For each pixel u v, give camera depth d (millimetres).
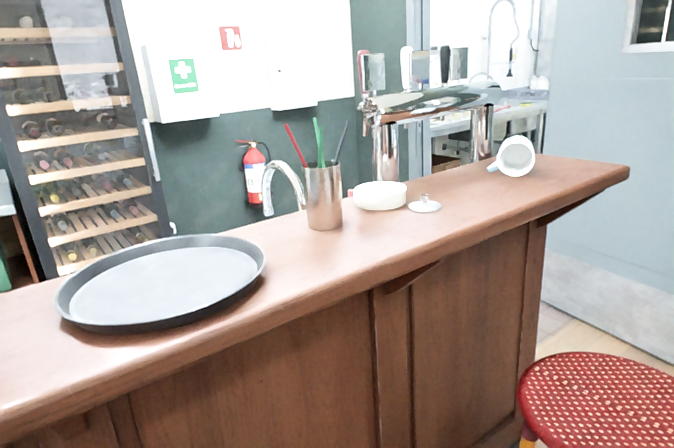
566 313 2529
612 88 2028
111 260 718
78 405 466
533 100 4415
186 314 536
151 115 2842
